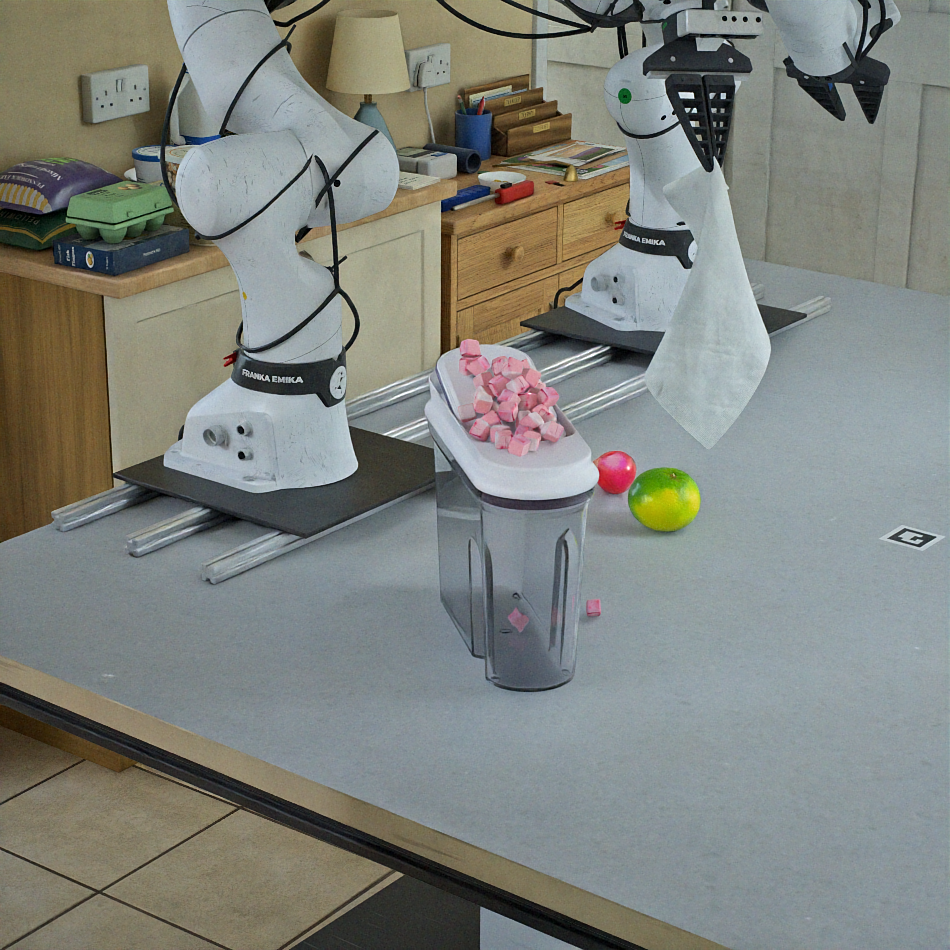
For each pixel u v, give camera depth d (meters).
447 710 1.955
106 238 3.420
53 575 2.238
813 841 1.742
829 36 2.432
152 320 3.503
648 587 2.220
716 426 2.346
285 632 2.110
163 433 3.584
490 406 1.985
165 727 1.934
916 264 5.644
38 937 3.262
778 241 5.851
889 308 3.197
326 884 3.410
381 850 1.822
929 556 2.304
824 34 2.422
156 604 2.171
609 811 1.785
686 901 1.656
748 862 1.710
